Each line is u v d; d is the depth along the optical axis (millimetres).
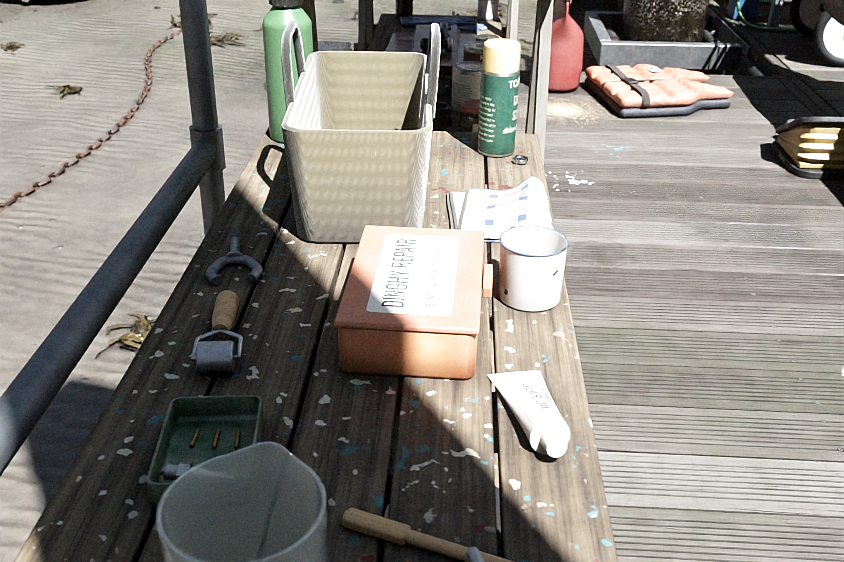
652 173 2947
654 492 1626
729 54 4551
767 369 1979
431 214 1388
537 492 850
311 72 1502
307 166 1228
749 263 2405
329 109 1585
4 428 847
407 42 3225
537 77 2051
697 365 1985
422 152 1225
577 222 2614
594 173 2941
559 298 1149
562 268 1126
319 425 932
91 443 903
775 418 1821
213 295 1162
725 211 2694
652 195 2791
